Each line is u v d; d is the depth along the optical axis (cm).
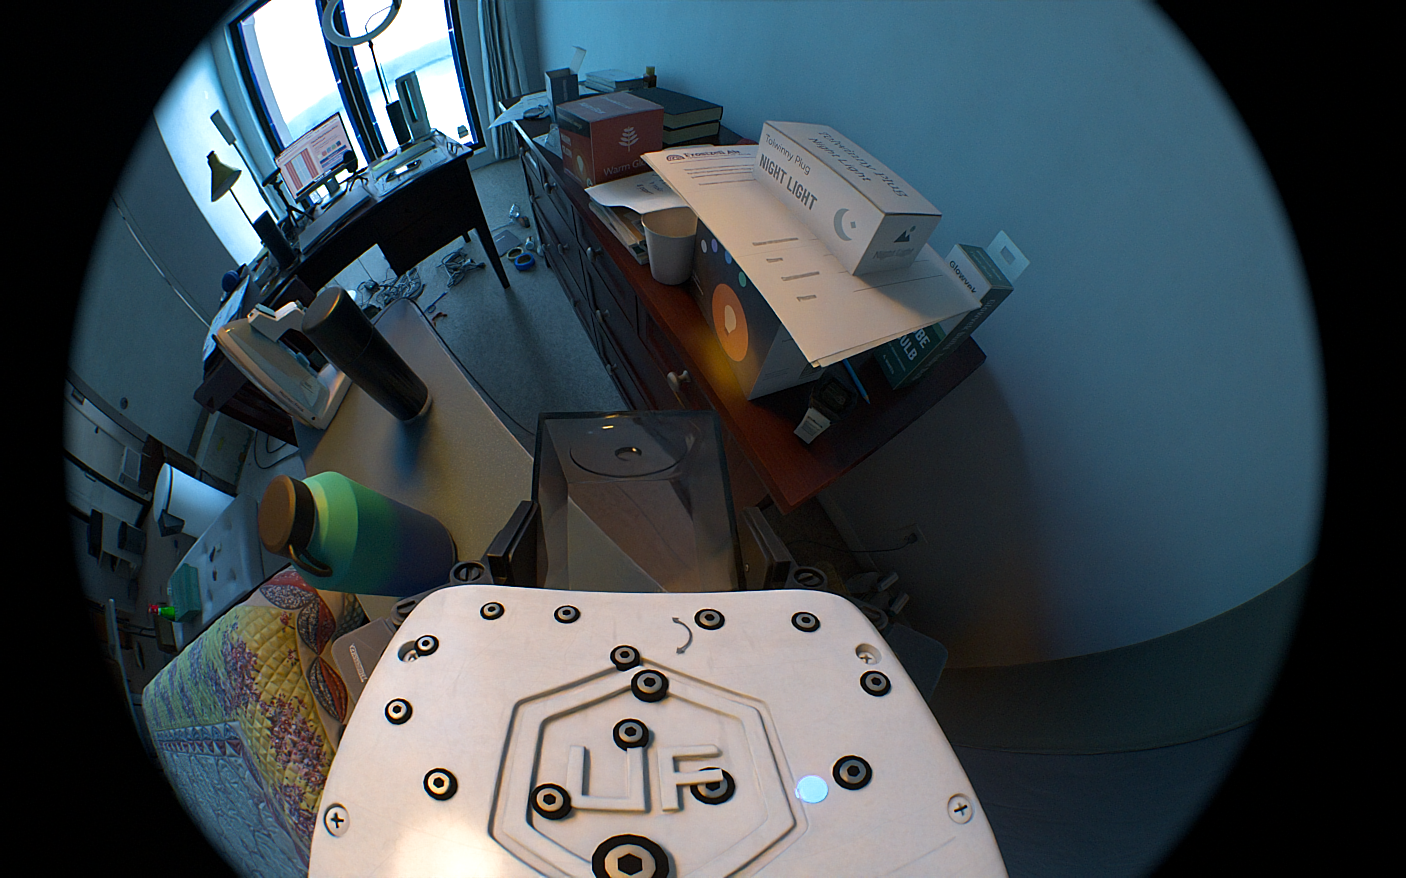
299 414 37.2
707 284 40.0
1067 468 41.8
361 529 22.9
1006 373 48.5
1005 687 38.8
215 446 76.5
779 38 45.0
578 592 6.7
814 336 20.9
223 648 18.8
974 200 38.7
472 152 89.3
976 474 62.9
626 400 120.6
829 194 21.8
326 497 20.6
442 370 50.7
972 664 78.7
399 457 44.3
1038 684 32.7
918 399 43.3
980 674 47.4
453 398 49.0
